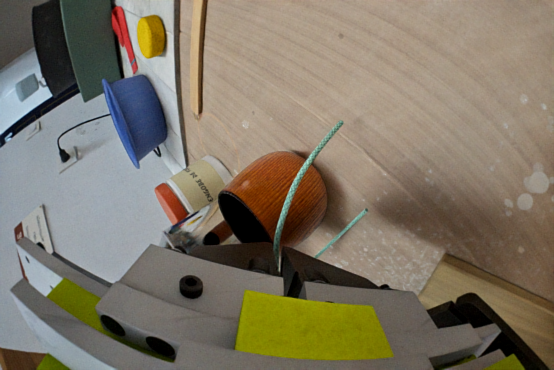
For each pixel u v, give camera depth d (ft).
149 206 1.737
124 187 1.761
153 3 0.763
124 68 1.623
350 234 0.711
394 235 0.584
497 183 0.320
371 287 0.249
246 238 0.688
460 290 0.449
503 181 0.308
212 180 1.007
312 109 0.558
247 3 0.483
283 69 0.545
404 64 0.348
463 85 0.291
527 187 0.270
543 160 0.226
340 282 0.253
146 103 1.208
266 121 0.701
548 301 0.263
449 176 0.396
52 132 1.819
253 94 0.673
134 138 1.204
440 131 0.367
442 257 0.477
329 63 0.454
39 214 1.292
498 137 0.284
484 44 0.224
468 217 0.399
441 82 0.318
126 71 1.609
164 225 1.686
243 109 0.746
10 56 2.372
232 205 0.681
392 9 0.298
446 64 0.293
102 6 1.032
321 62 0.465
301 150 0.665
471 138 0.326
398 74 0.368
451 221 0.437
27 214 1.242
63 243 1.292
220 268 0.204
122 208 1.652
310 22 0.419
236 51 0.615
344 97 0.479
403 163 0.463
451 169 0.386
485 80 0.256
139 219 1.649
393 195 0.524
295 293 0.241
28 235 1.143
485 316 0.378
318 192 0.583
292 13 0.430
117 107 1.033
